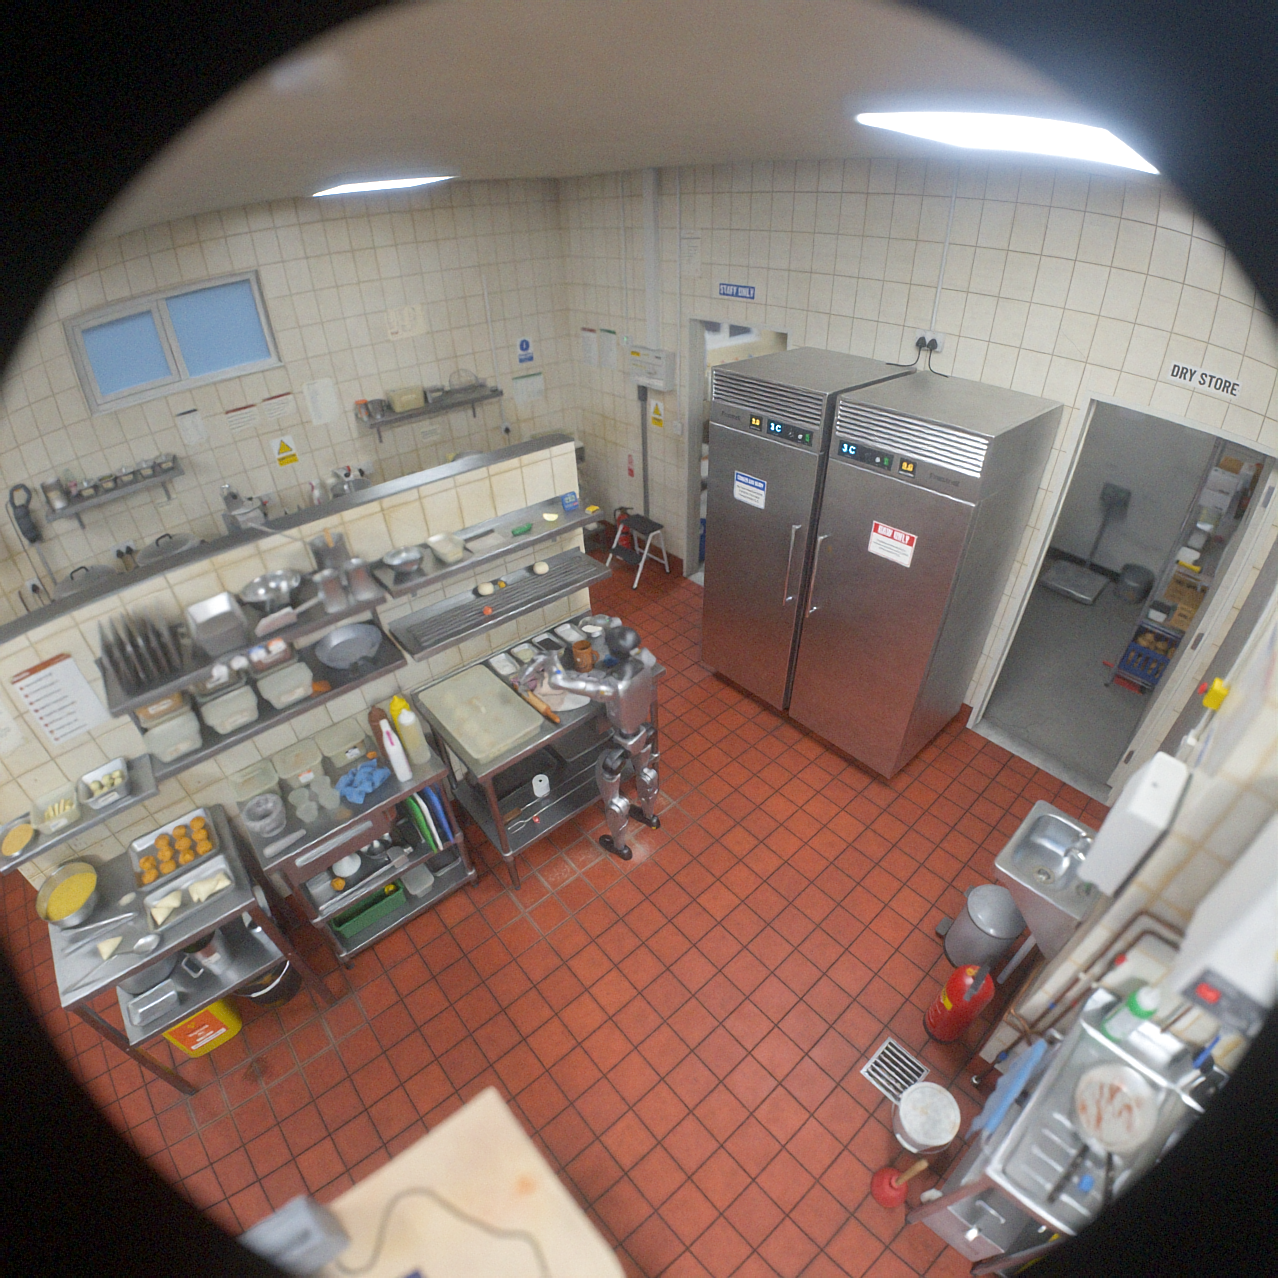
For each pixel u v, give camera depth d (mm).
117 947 1798
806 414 2734
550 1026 2450
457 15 593
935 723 3427
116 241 2787
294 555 2124
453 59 814
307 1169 1984
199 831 2140
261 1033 2386
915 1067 2268
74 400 3042
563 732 2599
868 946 2687
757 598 3482
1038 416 2391
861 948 2681
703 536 5336
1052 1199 1129
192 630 1799
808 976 2591
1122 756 3235
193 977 2085
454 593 2651
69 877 1934
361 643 2324
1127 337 2286
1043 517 2899
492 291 4464
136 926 1866
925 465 2410
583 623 2775
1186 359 2148
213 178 1676
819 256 3168
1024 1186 1271
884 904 2848
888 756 3233
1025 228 2383
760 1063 2318
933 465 2384
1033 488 2759
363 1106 2184
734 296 3693
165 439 3496
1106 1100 1393
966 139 1391
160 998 2003
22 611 3292
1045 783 3383
